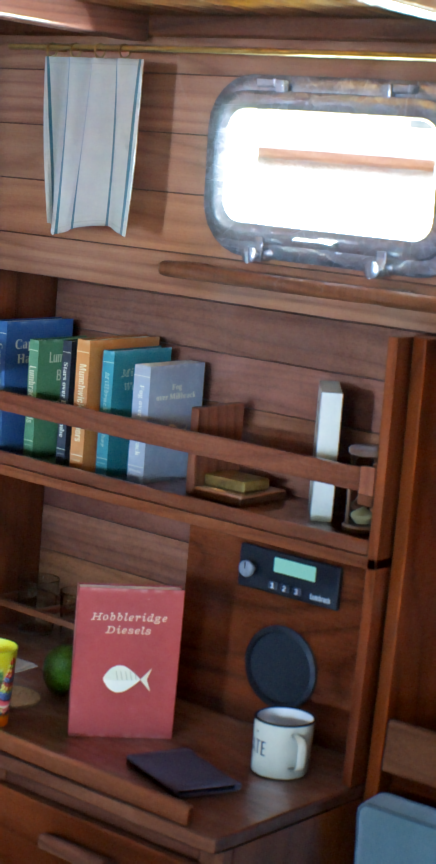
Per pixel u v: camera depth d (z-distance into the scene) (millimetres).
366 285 2476
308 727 2436
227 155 2627
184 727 2652
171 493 2652
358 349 2688
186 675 2777
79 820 2396
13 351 3009
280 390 2801
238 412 2795
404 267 2421
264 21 2571
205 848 2225
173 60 2726
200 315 2918
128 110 2662
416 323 2416
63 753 2516
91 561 3118
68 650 2723
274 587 2628
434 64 2381
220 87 2660
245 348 2850
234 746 2575
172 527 2974
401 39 2398
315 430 2694
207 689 2746
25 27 2935
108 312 3069
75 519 3140
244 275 2564
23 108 2971
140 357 2881
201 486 2740
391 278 2445
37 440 2993
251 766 2473
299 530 2474
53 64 2765
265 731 2440
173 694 2590
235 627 2702
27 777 2467
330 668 2570
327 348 2731
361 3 2288
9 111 2995
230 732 2637
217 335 2892
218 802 2347
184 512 2631
